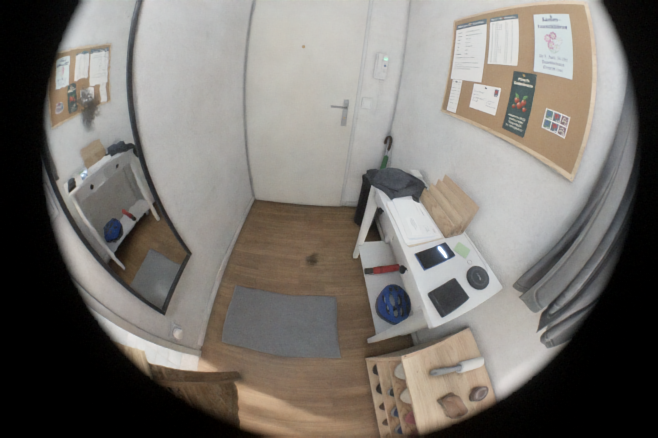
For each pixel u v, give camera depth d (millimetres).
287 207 1655
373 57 1252
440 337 390
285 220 1486
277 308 717
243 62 1118
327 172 1593
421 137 1004
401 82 1314
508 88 382
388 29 1161
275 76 1219
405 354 267
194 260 578
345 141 1487
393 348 506
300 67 1214
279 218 1494
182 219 560
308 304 790
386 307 621
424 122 977
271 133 1398
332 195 1704
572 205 132
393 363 280
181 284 407
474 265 381
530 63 269
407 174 864
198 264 602
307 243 1286
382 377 260
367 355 474
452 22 635
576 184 132
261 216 1467
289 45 1135
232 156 1164
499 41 375
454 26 614
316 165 1554
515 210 339
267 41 1099
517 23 266
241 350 369
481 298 258
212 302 584
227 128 1053
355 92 1329
